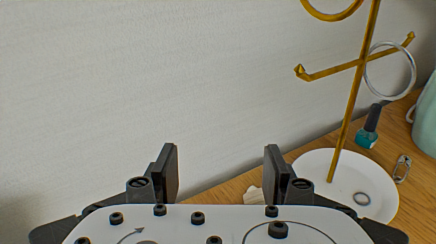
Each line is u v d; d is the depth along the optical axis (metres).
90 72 0.244
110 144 0.291
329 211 0.097
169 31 0.263
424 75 0.620
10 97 0.218
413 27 0.488
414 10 0.463
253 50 0.326
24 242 0.293
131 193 0.118
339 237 0.082
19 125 0.233
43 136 0.249
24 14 0.196
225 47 0.304
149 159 0.328
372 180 0.359
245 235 0.081
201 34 0.282
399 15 0.445
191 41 0.280
